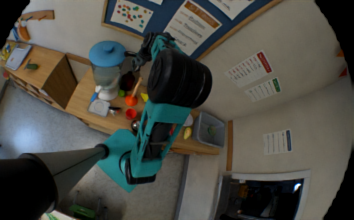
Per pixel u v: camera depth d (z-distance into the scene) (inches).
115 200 39.97
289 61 12.67
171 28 15.37
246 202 72.05
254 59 17.13
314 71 9.04
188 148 36.52
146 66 26.39
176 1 10.41
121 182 18.47
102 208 34.42
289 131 22.13
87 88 24.14
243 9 8.65
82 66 26.87
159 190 53.89
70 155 3.63
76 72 29.87
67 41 16.03
